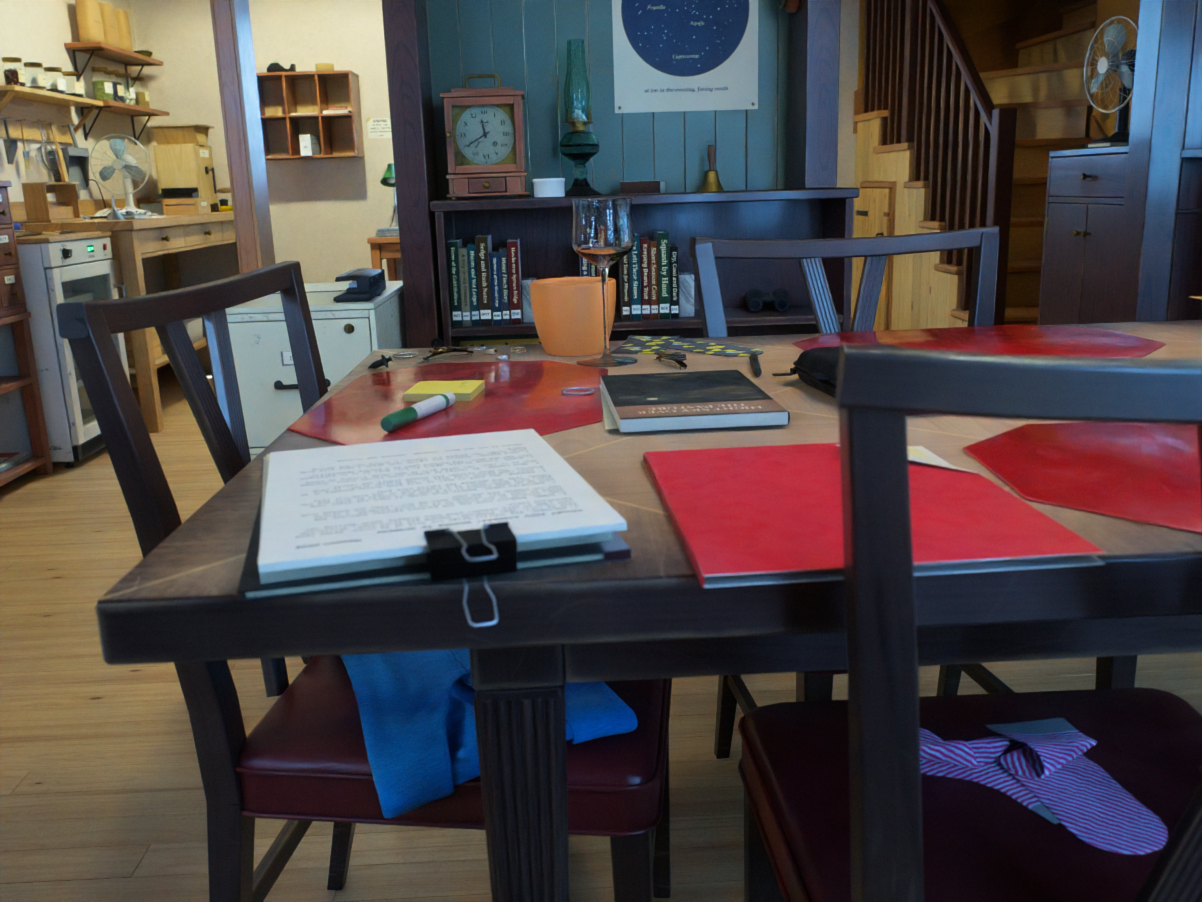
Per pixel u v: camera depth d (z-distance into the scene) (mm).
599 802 993
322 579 630
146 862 1626
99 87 5336
